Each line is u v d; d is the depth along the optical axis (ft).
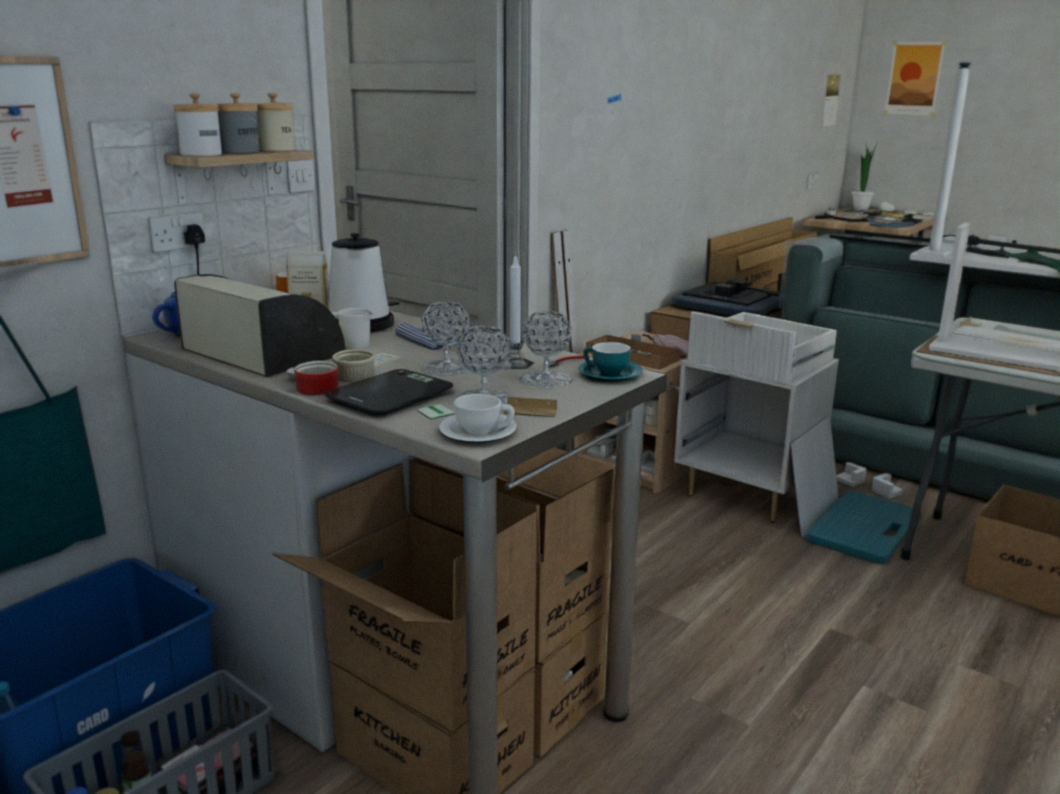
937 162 18.043
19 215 6.417
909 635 8.507
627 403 6.083
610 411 5.927
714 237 14.980
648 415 11.313
